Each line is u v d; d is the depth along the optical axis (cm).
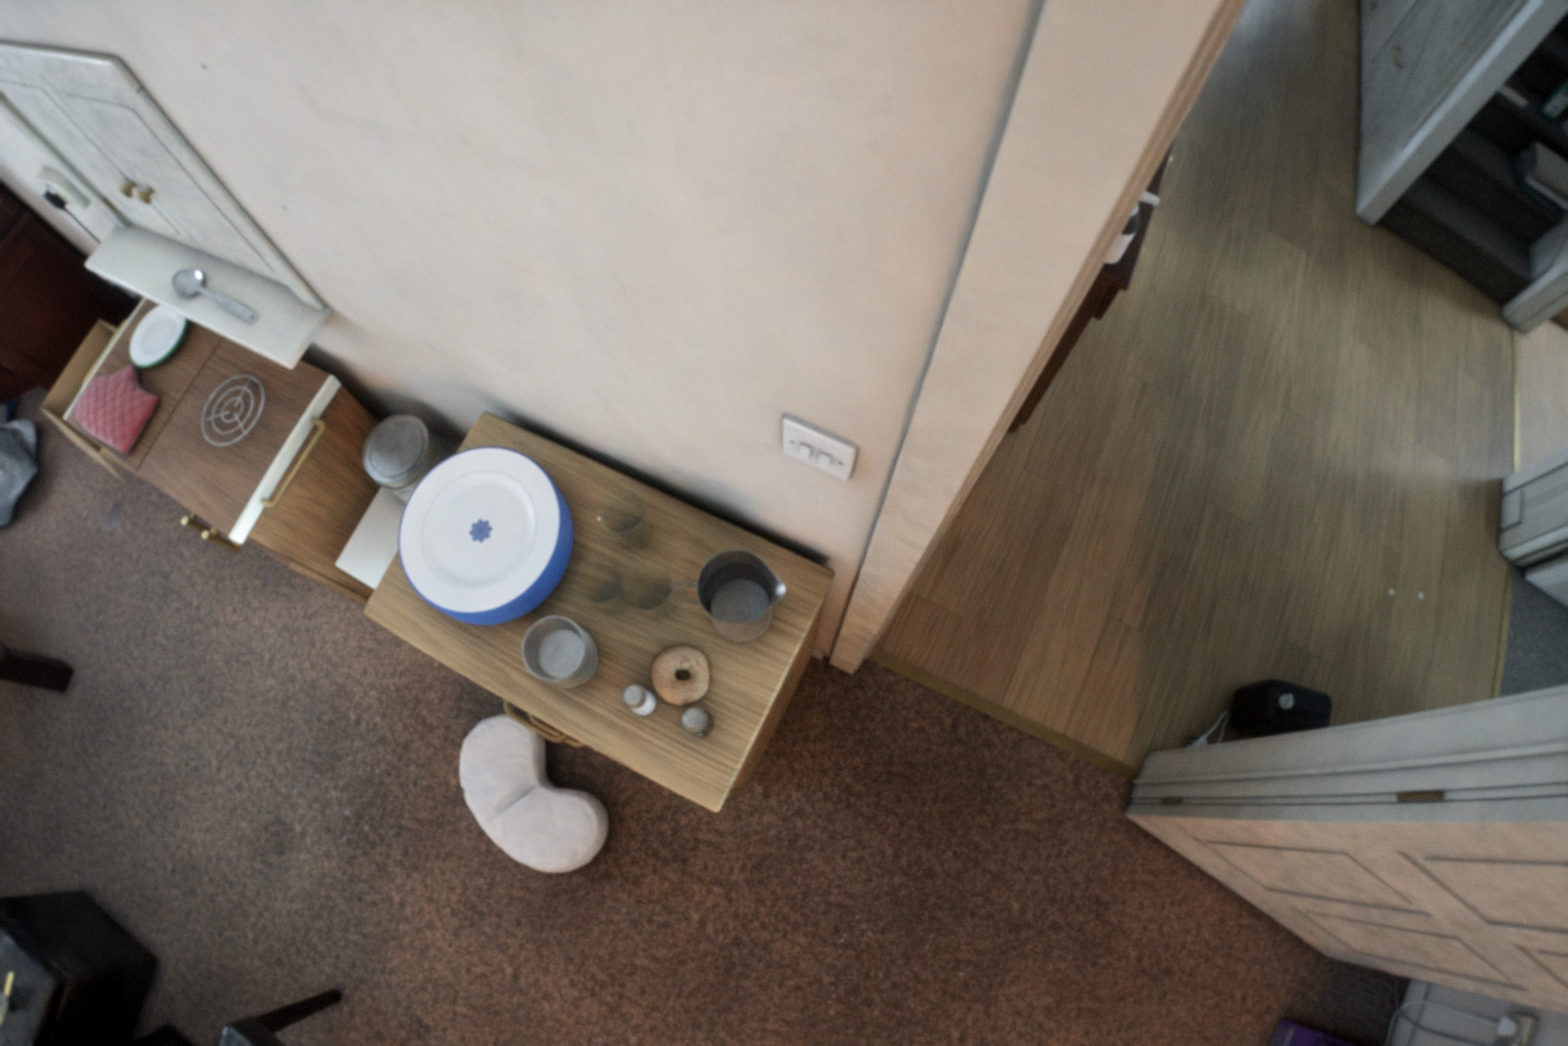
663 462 114.1
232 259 117.2
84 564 202.9
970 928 180.2
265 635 197.8
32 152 106.4
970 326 50.7
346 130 61.5
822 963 177.7
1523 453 221.4
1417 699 196.0
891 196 44.5
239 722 190.7
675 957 177.6
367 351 132.2
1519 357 234.0
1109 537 208.7
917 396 65.3
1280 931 178.3
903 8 31.5
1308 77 273.6
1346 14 294.1
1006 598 203.5
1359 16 294.9
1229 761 147.6
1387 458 218.3
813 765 191.2
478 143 56.4
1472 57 176.5
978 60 32.5
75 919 157.3
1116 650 199.9
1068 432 217.4
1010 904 181.8
